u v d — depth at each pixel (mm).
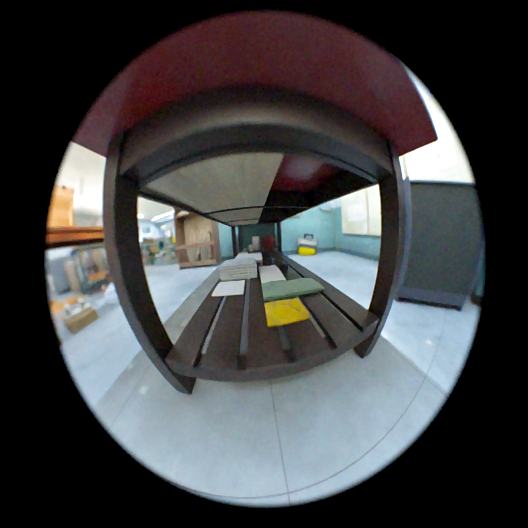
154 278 1419
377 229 1280
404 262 396
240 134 123
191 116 83
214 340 252
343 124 108
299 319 314
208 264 2020
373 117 81
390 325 322
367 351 249
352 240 2007
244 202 562
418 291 307
